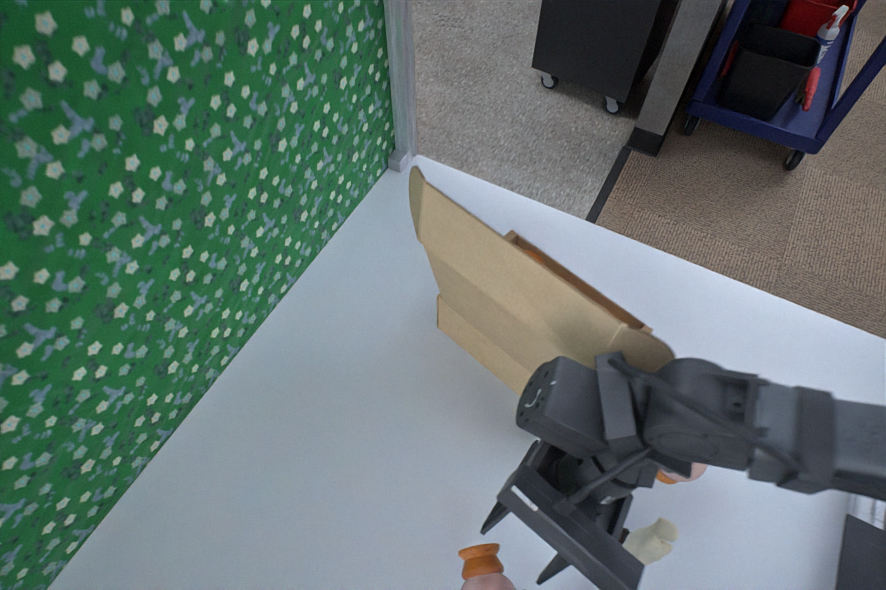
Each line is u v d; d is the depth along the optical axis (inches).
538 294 21.45
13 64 16.14
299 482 29.40
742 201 79.85
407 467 29.88
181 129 22.58
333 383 32.33
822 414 14.43
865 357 33.62
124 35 18.79
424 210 23.63
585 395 17.74
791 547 28.04
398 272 36.42
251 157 27.12
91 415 24.63
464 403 31.79
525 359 27.49
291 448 30.33
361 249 37.35
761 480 15.42
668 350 19.88
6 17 15.50
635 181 81.61
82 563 27.27
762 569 27.50
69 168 18.98
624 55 79.25
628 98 85.04
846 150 85.49
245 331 33.03
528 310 22.42
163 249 24.41
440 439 30.69
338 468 29.80
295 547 27.76
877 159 84.57
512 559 27.60
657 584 27.10
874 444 13.80
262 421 31.10
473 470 29.84
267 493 29.09
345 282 35.97
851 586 25.86
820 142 76.10
